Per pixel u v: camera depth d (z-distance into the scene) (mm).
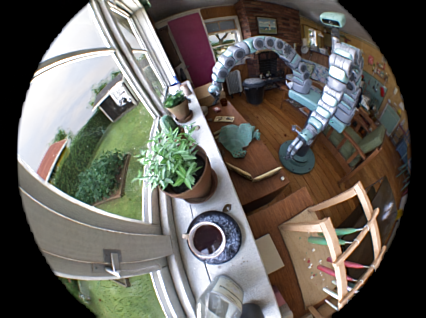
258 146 626
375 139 264
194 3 630
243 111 2014
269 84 2255
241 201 485
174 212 300
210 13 960
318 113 333
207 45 1226
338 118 429
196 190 204
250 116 1883
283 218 341
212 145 407
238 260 189
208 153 391
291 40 1245
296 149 392
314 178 1008
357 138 645
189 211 292
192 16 773
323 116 311
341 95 211
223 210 269
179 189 233
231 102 2305
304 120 1513
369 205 61
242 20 1060
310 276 151
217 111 905
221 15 1019
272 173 471
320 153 1133
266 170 533
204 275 179
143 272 86
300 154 1082
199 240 198
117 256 78
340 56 119
